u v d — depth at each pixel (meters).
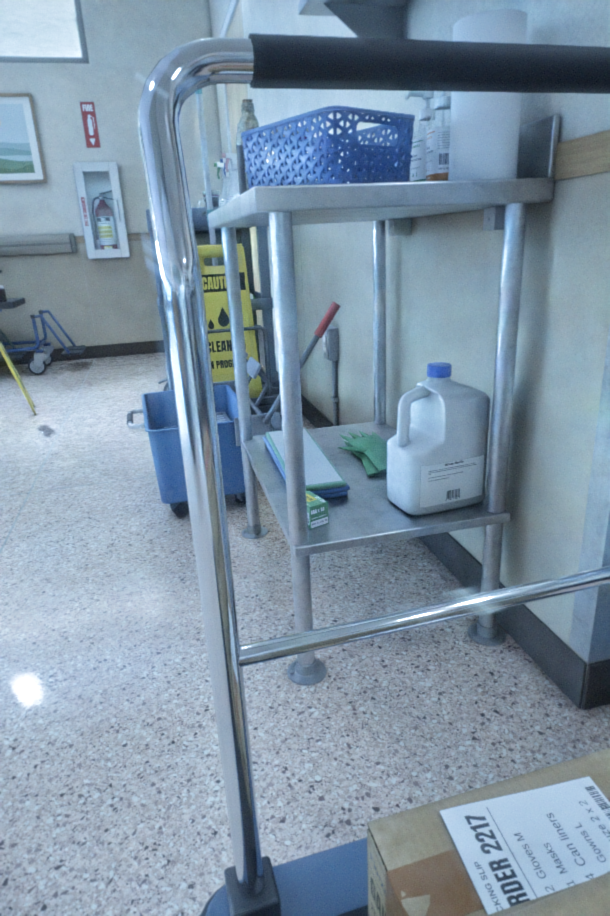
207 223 2.454
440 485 1.162
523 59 0.449
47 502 2.100
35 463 2.500
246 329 2.420
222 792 0.951
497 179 0.941
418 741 1.028
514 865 0.476
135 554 1.710
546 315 1.032
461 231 1.274
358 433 1.698
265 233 2.532
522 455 1.158
